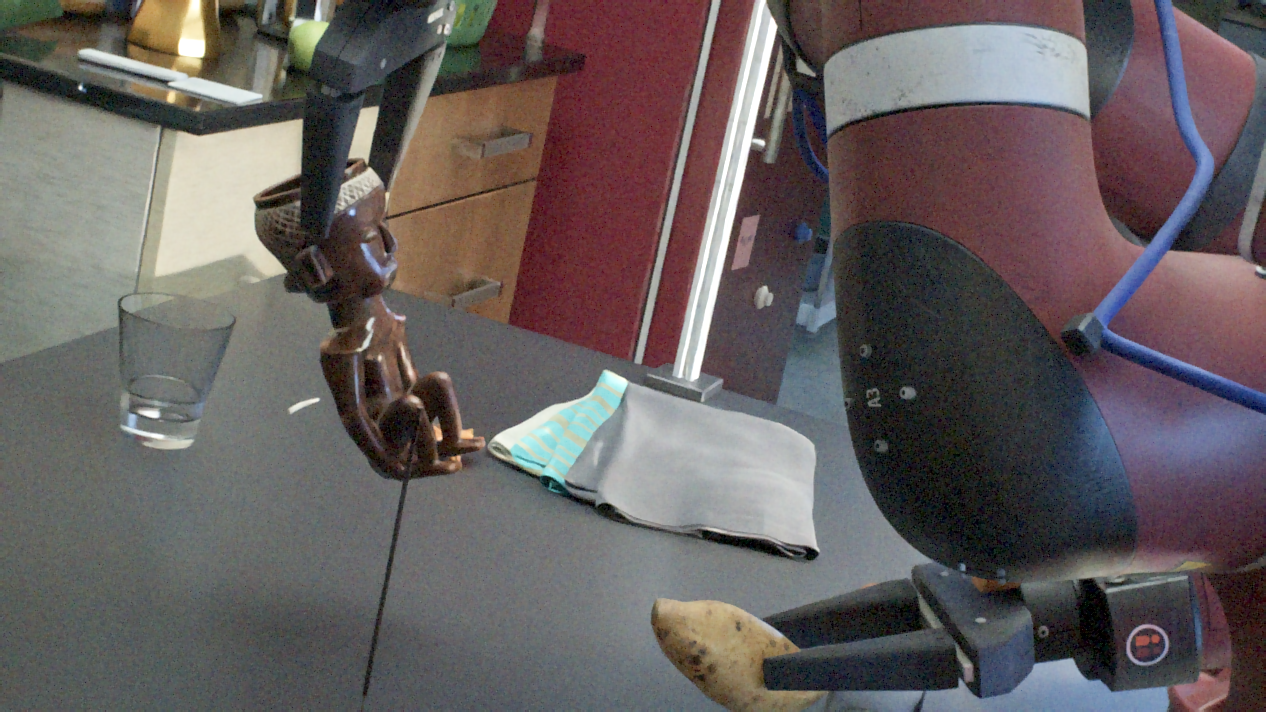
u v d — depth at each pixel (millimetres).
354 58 1375
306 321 2213
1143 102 1163
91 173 2310
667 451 1960
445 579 1665
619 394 2090
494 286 3039
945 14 928
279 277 2342
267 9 2723
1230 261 1001
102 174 2305
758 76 2175
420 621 1583
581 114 3228
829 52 968
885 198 931
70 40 2451
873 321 933
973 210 916
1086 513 922
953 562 946
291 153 2499
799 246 3681
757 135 3296
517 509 1837
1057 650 1322
